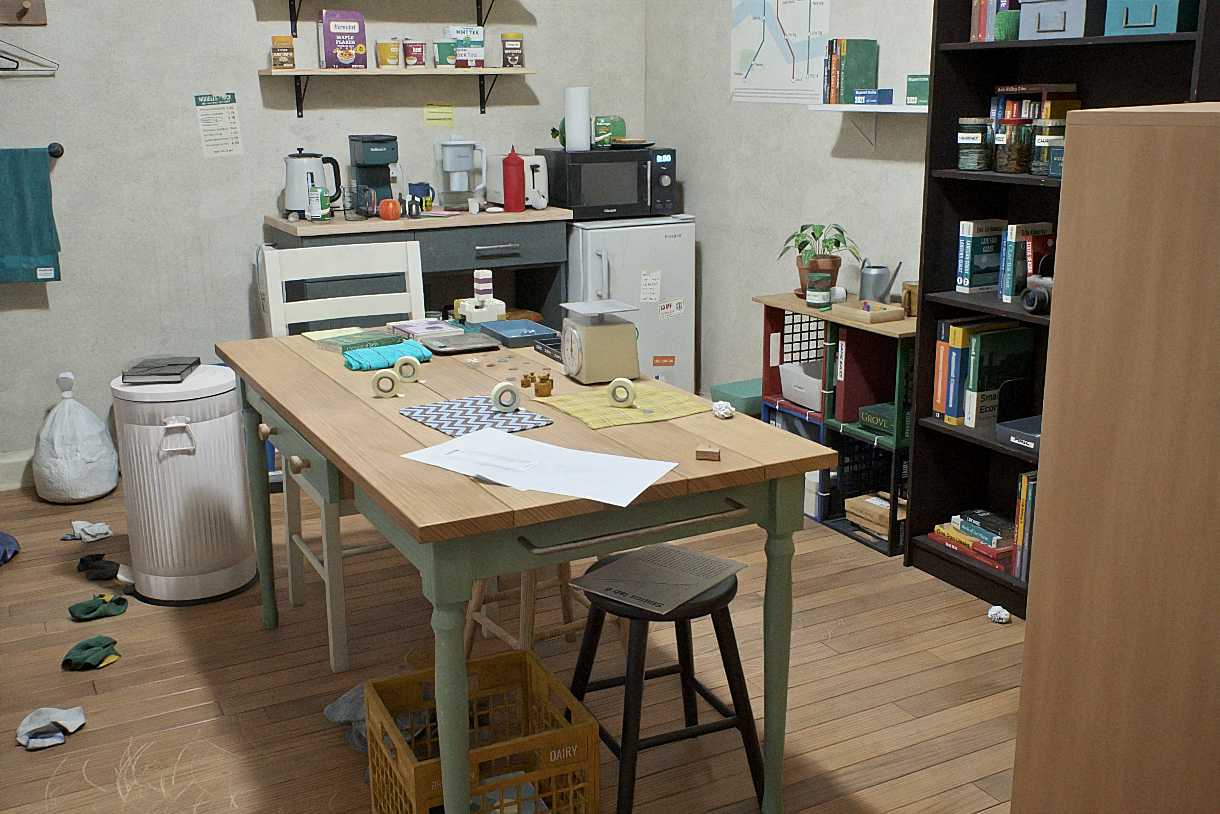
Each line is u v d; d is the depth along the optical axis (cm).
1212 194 162.3
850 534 377.0
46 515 404.5
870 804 238.1
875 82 390.2
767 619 219.9
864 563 357.3
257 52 441.1
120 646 308.7
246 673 293.9
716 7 462.9
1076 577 184.8
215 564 333.9
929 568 348.5
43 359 430.1
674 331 482.2
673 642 308.1
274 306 310.6
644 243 466.9
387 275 429.1
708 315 495.6
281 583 347.0
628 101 514.3
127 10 418.4
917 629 314.0
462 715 192.2
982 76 327.3
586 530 196.8
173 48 427.8
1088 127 170.6
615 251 461.5
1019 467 350.6
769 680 222.7
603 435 221.4
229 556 336.6
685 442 216.1
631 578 231.0
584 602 293.3
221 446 329.2
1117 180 169.6
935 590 337.9
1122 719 184.7
